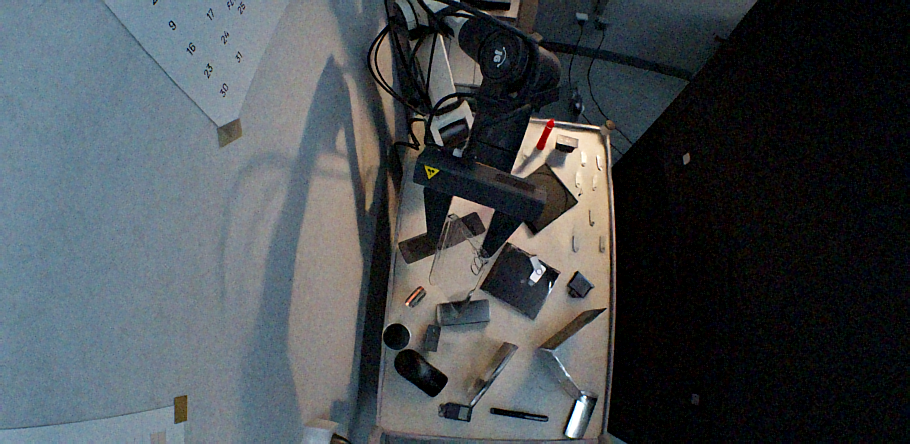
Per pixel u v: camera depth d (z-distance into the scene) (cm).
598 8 156.8
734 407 53.3
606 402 72.5
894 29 17.8
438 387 73.7
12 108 7.6
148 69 17.6
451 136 72.7
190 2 19.6
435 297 79.5
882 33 20.5
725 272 64.4
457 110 70.1
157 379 20.5
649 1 146.6
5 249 8.1
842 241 34.1
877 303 25.7
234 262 32.7
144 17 15.5
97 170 14.9
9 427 6.2
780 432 39.1
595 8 159.6
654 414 82.7
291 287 47.2
